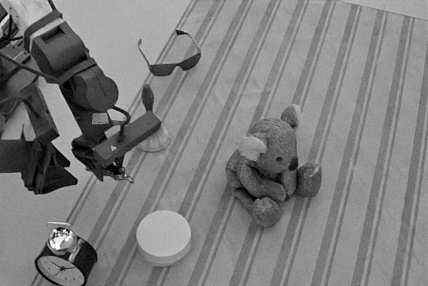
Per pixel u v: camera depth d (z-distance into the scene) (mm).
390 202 1254
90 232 1204
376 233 1207
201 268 1156
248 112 1411
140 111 1410
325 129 1380
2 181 1281
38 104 1000
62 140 1355
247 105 1425
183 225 1171
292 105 1173
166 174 1296
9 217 1224
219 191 1270
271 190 1206
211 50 1545
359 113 1412
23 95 1025
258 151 1128
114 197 1258
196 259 1168
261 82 1474
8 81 1421
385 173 1302
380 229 1213
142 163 1314
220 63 1515
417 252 1179
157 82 1471
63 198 1256
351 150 1342
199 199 1256
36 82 1470
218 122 1391
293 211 1239
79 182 1282
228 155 1330
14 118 1396
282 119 1161
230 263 1163
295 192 1251
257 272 1151
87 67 1000
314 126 1385
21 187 1272
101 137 1068
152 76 1484
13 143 1027
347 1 1683
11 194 1260
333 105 1428
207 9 1651
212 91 1453
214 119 1396
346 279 1142
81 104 1017
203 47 1552
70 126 1381
